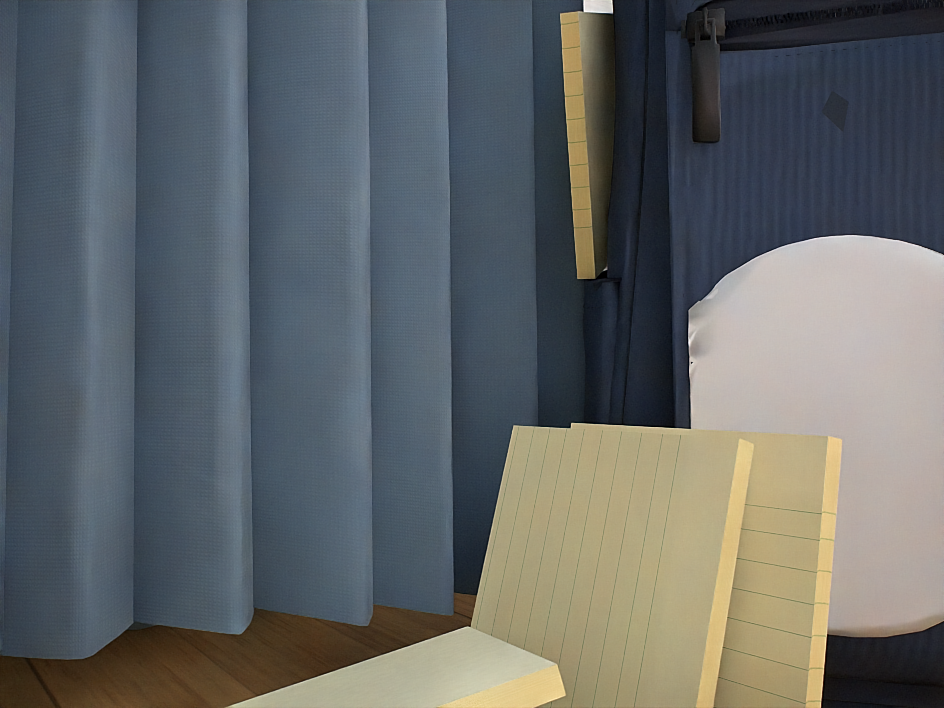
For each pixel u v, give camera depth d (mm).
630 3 336
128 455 310
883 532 276
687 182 300
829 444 253
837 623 280
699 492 271
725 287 294
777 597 255
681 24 301
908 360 277
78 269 279
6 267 284
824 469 251
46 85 285
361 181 331
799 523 254
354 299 329
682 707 255
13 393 285
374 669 282
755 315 290
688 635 260
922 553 273
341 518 327
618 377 330
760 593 260
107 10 285
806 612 248
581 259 366
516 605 317
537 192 397
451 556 347
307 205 334
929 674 279
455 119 388
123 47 300
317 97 334
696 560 265
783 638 252
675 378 298
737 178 295
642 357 324
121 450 301
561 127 394
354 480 327
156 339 313
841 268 283
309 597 330
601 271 376
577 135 351
